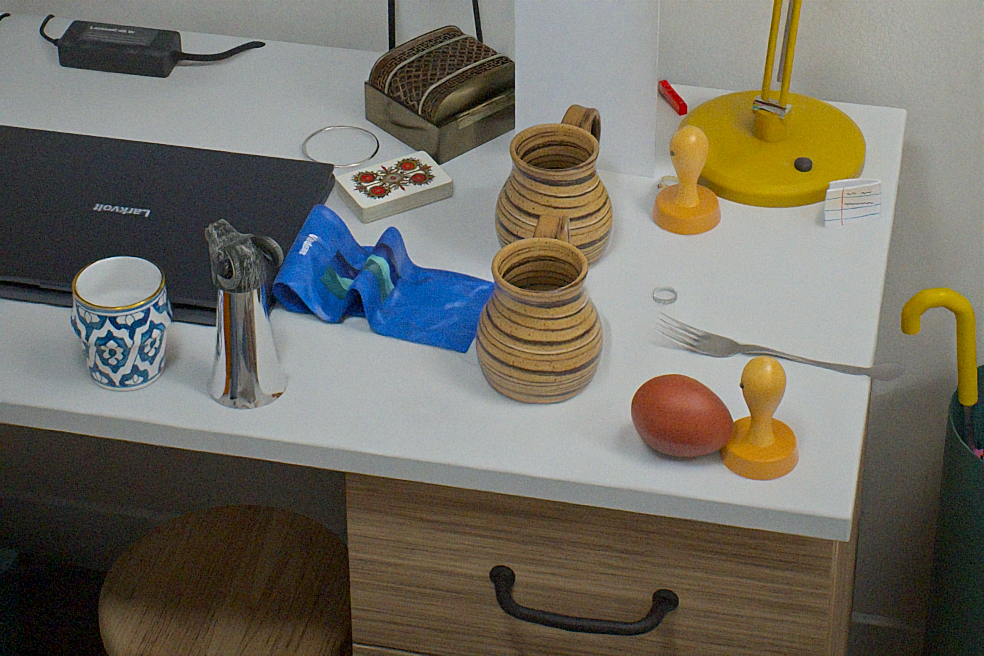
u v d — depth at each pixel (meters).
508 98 2.214
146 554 2.192
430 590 1.932
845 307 2.005
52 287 1.994
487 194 2.148
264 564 2.183
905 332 2.257
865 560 2.595
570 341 1.874
